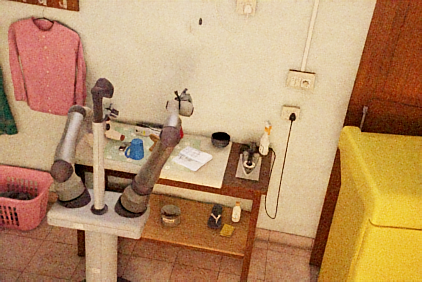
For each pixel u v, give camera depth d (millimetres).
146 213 2787
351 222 2593
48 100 3567
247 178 3153
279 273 3632
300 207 3720
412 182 2352
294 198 3691
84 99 3531
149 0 3172
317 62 3185
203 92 3408
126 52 3362
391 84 2973
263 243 3875
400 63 2908
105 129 3192
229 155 3386
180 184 3193
